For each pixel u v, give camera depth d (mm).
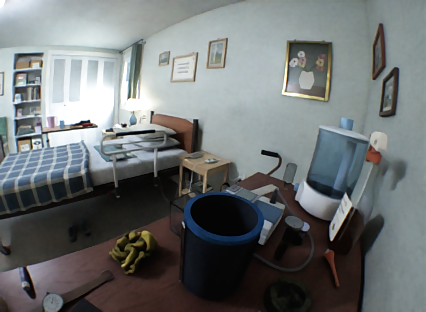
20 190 736
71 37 1981
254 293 214
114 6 1331
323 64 940
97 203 1633
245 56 1372
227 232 271
